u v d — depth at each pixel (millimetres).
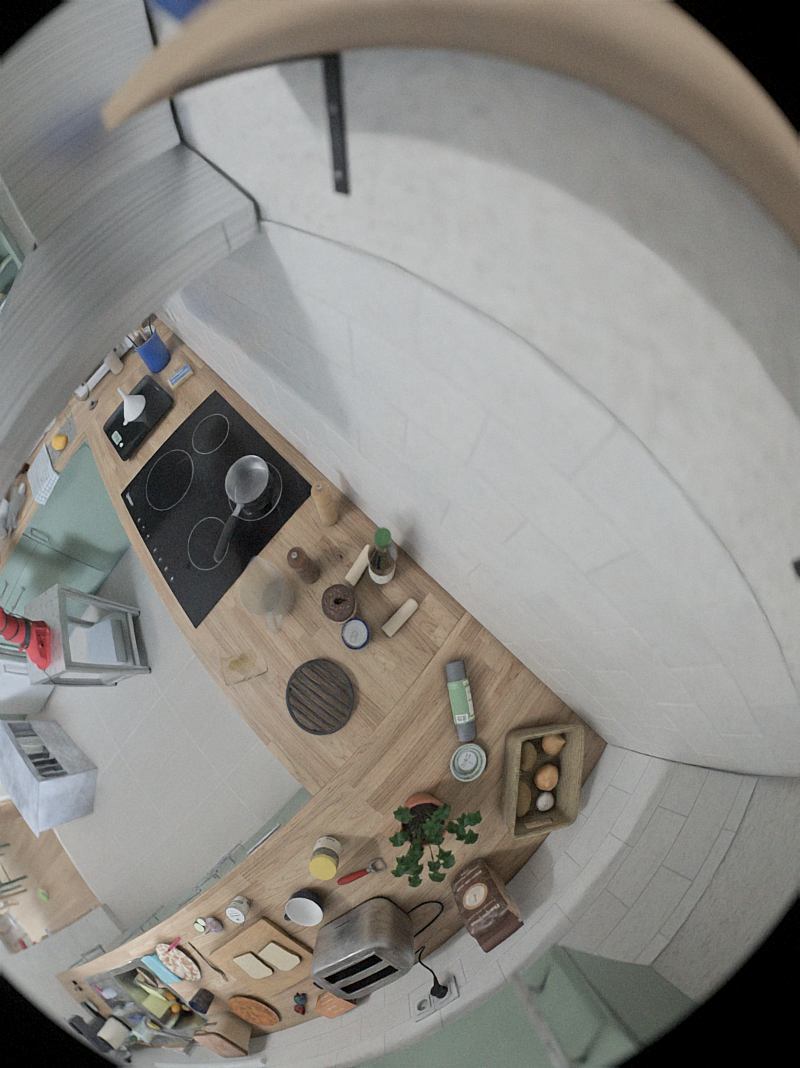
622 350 159
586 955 120
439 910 523
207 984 348
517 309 205
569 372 207
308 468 970
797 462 72
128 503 954
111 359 1121
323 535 899
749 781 165
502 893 421
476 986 268
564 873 423
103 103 116
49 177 135
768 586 122
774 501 99
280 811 1173
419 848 471
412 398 380
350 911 523
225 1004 308
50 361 213
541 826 528
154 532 913
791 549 92
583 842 457
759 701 147
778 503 96
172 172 248
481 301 224
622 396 181
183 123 222
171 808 1306
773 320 54
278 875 576
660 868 223
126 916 885
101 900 893
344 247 270
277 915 521
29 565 1111
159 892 1047
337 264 295
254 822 1313
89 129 131
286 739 719
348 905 542
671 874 190
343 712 742
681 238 80
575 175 102
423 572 855
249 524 911
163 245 255
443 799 652
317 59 103
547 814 572
